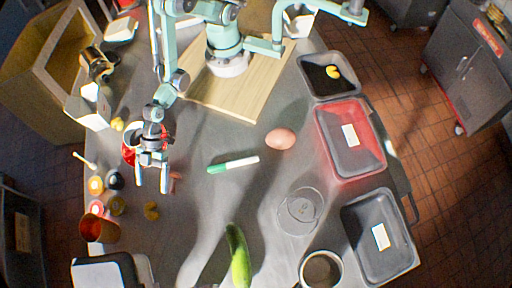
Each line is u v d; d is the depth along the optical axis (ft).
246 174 2.155
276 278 1.777
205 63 2.630
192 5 1.450
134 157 2.221
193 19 2.914
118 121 2.346
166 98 1.814
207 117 2.409
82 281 1.321
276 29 2.040
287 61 2.650
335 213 1.976
